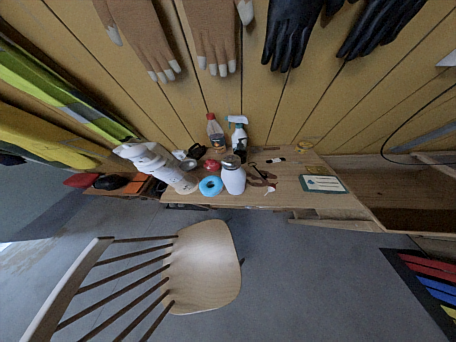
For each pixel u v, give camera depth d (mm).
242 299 667
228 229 618
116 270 824
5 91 390
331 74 300
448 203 605
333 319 589
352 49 228
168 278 491
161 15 224
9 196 857
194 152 567
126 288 363
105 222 1114
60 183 1100
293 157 505
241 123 412
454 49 248
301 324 586
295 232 898
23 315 701
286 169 454
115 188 899
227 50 236
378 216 590
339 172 804
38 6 222
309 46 254
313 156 497
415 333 539
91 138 621
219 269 499
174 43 260
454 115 391
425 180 697
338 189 339
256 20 224
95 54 285
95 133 579
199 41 225
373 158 613
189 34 246
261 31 237
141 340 315
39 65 296
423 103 359
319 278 701
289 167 461
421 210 592
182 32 246
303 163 459
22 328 663
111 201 1301
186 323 622
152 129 531
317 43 249
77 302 722
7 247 1021
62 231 1086
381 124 441
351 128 467
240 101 382
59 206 1092
